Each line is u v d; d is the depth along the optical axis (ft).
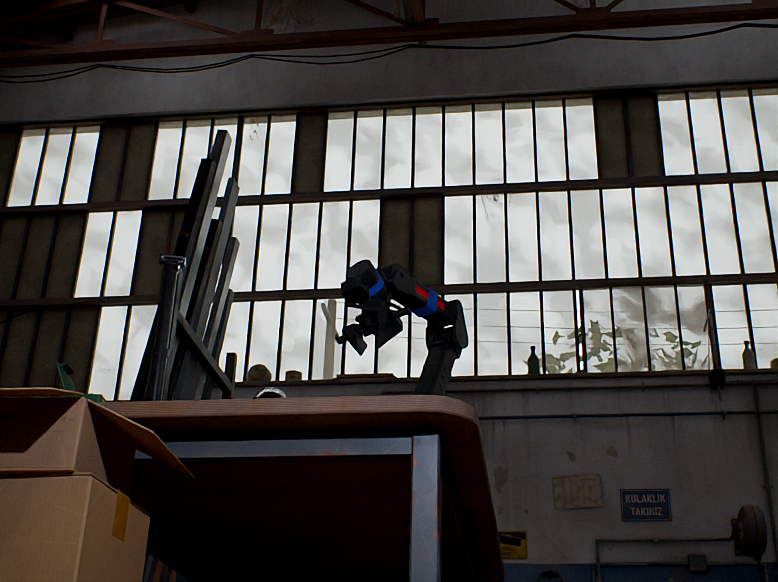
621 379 22.553
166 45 27.141
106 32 29.671
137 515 5.616
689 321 23.758
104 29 29.730
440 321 8.092
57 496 5.082
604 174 26.039
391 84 27.644
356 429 6.146
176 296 12.960
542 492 21.681
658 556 20.834
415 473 5.968
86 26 29.864
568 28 26.149
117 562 5.342
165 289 7.104
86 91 28.806
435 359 7.869
